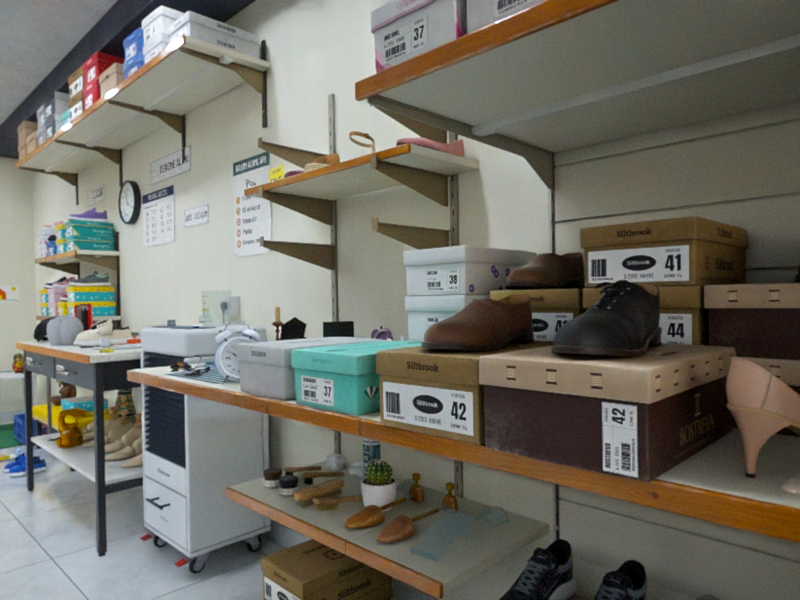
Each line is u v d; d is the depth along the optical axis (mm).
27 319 5029
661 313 961
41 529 2538
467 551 1304
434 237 1629
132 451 2629
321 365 1088
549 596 1206
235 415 2165
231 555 2246
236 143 2551
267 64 2314
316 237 2146
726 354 833
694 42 812
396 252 1846
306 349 1147
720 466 694
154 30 2326
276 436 2363
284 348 1186
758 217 1119
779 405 625
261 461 2243
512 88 979
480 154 1602
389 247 1868
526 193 1499
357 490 1732
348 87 2000
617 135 1280
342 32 2018
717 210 1171
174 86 2507
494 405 779
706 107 1097
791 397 624
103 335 2712
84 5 2717
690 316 928
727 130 1155
